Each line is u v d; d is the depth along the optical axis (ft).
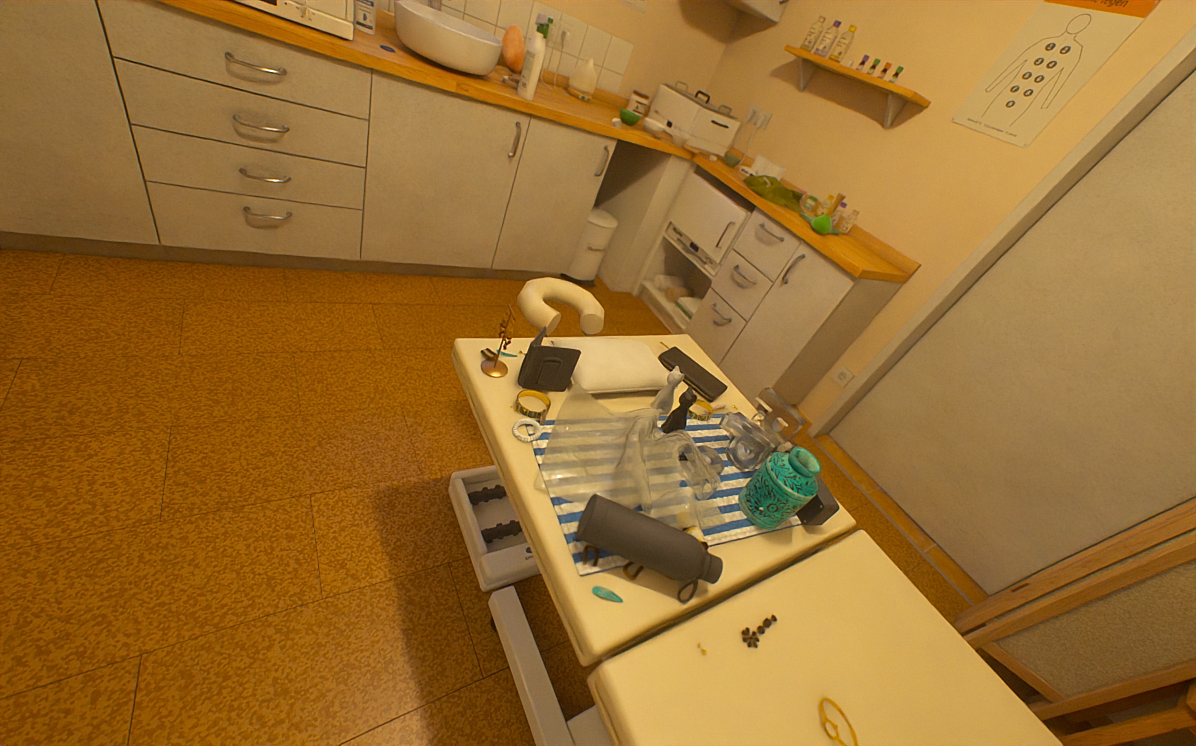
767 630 2.402
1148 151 5.102
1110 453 5.426
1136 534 4.573
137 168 4.804
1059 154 5.297
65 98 4.292
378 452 4.710
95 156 4.618
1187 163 4.912
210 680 3.021
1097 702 4.751
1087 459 5.571
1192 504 4.349
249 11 4.469
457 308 7.045
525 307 4.033
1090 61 5.088
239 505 3.859
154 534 3.504
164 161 4.855
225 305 5.438
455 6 6.572
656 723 1.890
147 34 4.240
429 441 5.041
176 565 3.408
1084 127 5.142
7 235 4.901
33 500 3.422
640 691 1.960
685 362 4.001
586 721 3.341
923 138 6.321
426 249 6.864
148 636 3.079
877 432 7.458
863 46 6.873
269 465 4.201
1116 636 4.503
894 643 2.634
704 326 7.948
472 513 4.215
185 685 2.968
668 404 3.419
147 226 5.160
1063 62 5.243
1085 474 5.593
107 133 4.547
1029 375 5.926
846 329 6.740
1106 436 5.440
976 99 5.843
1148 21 4.788
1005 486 6.186
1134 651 4.468
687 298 8.683
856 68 6.656
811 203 7.393
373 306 6.382
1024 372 5.962
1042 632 4.833
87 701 2.794
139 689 2.893
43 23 3.972
